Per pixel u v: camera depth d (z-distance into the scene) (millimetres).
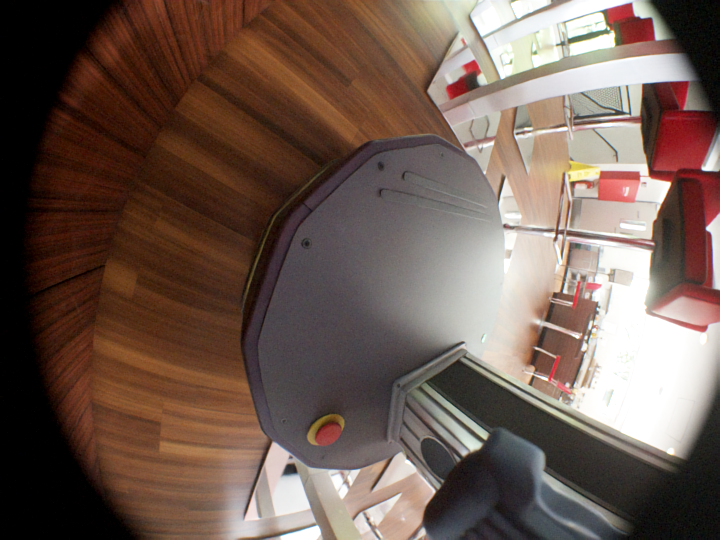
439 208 233
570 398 3511
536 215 1446
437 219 236
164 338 251
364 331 197
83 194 100
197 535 252
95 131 87
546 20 500
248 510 357
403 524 1271
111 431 164
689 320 289
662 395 1476
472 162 267
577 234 685
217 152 268
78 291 120
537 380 4095
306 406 169
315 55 322
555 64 372
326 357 175
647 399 1886
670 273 326
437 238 241
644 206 2365
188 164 244
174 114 210
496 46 730
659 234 399
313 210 147
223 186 286
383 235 191
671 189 342
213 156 266
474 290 330
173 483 239
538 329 2707
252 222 327
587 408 3206
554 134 1784
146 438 214
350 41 355
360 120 415
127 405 197
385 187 183
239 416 349
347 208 164
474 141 683
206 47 183
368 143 166
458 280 289
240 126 281
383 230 190
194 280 279
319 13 298
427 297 249
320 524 358
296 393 161
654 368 2043
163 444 238
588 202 3391
